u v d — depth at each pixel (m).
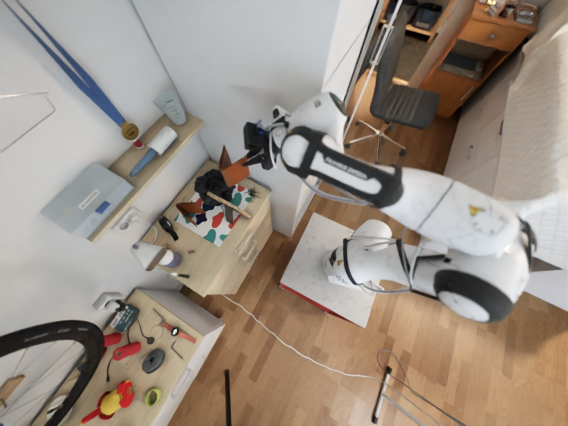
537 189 0.957
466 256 0.360
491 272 0.329
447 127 2.323
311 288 0.960
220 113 0.797
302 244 1.042
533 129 1.152
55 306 0.794
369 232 0.668
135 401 0.954
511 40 1.623
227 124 0.836
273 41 0.463
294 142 0.398
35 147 0.541
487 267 0.334
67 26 0.494
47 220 0.641
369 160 2.164
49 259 0.698
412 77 2.504
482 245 0.311
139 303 1.119
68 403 0.730
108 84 0.620
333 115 0.441
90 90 0.550
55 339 0.561
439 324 1.564
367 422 1.350
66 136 0.588
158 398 0.943
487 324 1.559
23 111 0.494
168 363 1.010
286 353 1.507
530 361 1.465
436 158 2.160
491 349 1.496
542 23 1.539
